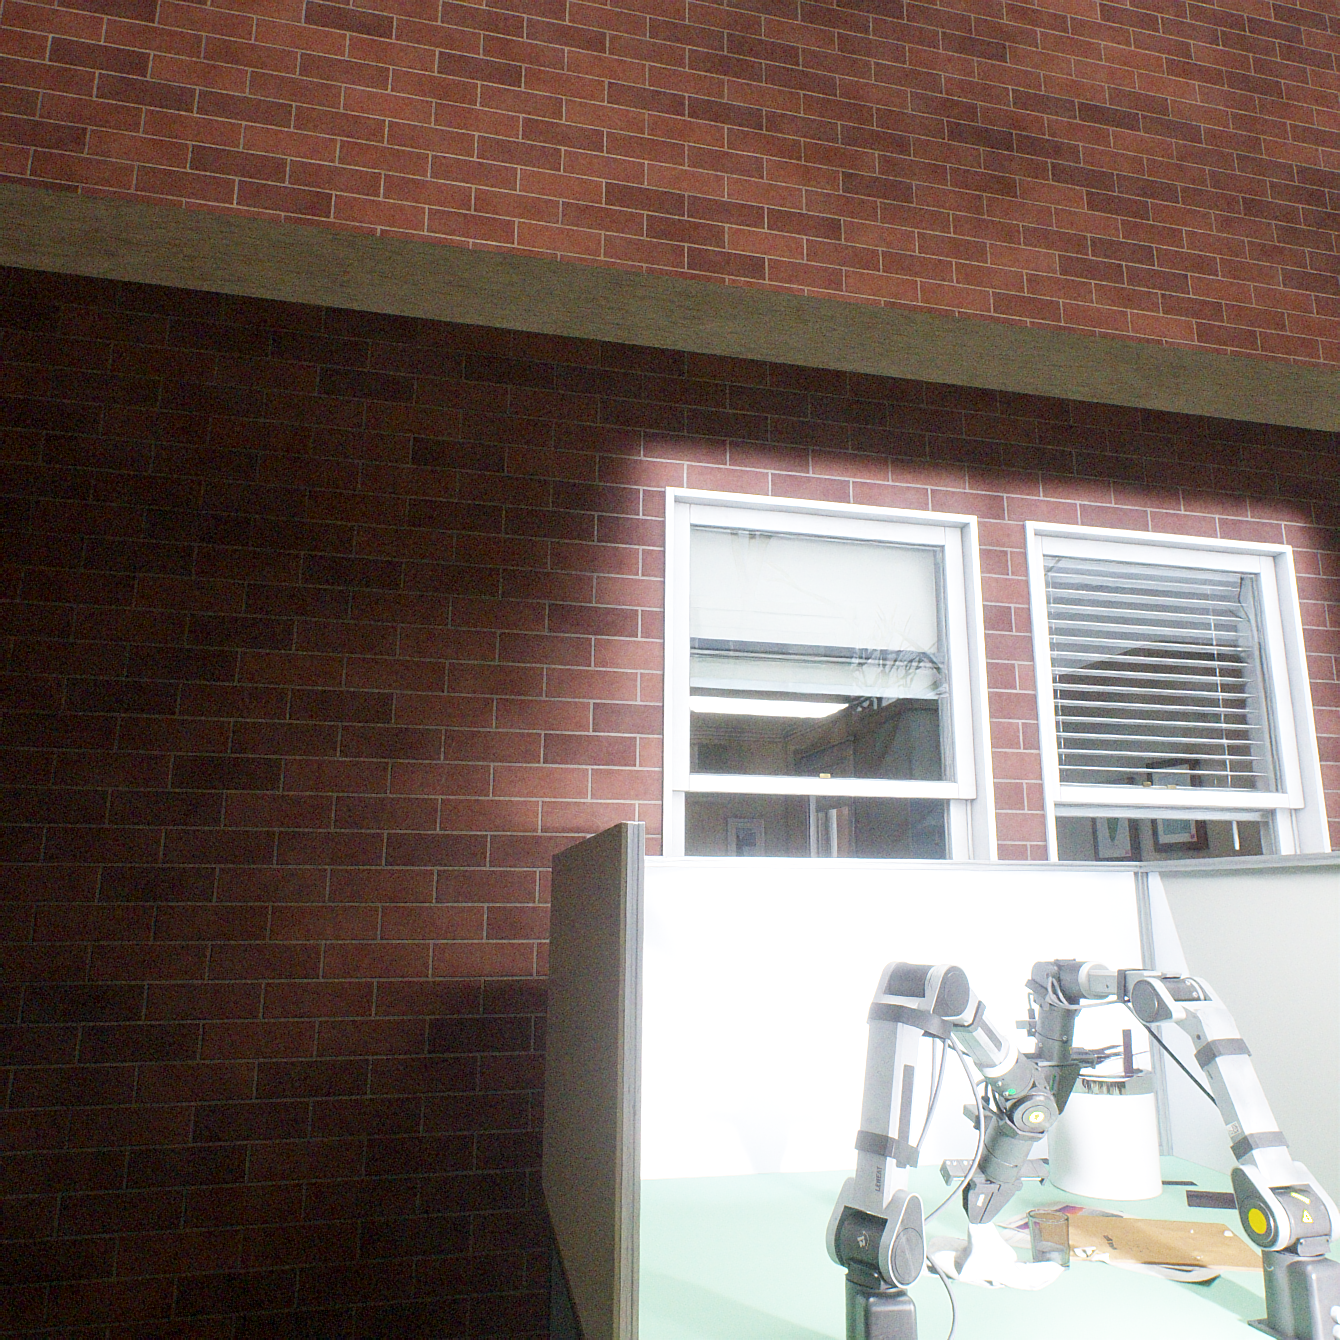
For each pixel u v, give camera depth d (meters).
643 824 1.120
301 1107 2.046
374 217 2.483
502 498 2.407
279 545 2.268
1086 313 2.914
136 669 2.148
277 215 2.428
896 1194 1.133
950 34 3.017
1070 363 2.864
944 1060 1.192
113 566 2.180
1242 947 1.915
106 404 2.248
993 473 2.730
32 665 2.105
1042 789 2.566
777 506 2.569
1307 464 2.981
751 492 2.557
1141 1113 1.792
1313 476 2.977
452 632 2.314
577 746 2.324
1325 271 3.158
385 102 2.555
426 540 2.345
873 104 2.899
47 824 2.050
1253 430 2.962
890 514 2.622
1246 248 3.104
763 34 2.863
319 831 2.162
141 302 2.312
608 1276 1.051
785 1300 1.311
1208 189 3.120
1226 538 2.859
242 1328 1.946
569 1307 1.759
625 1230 1.030
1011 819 2.530
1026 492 2.741
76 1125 1.954
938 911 2.099
